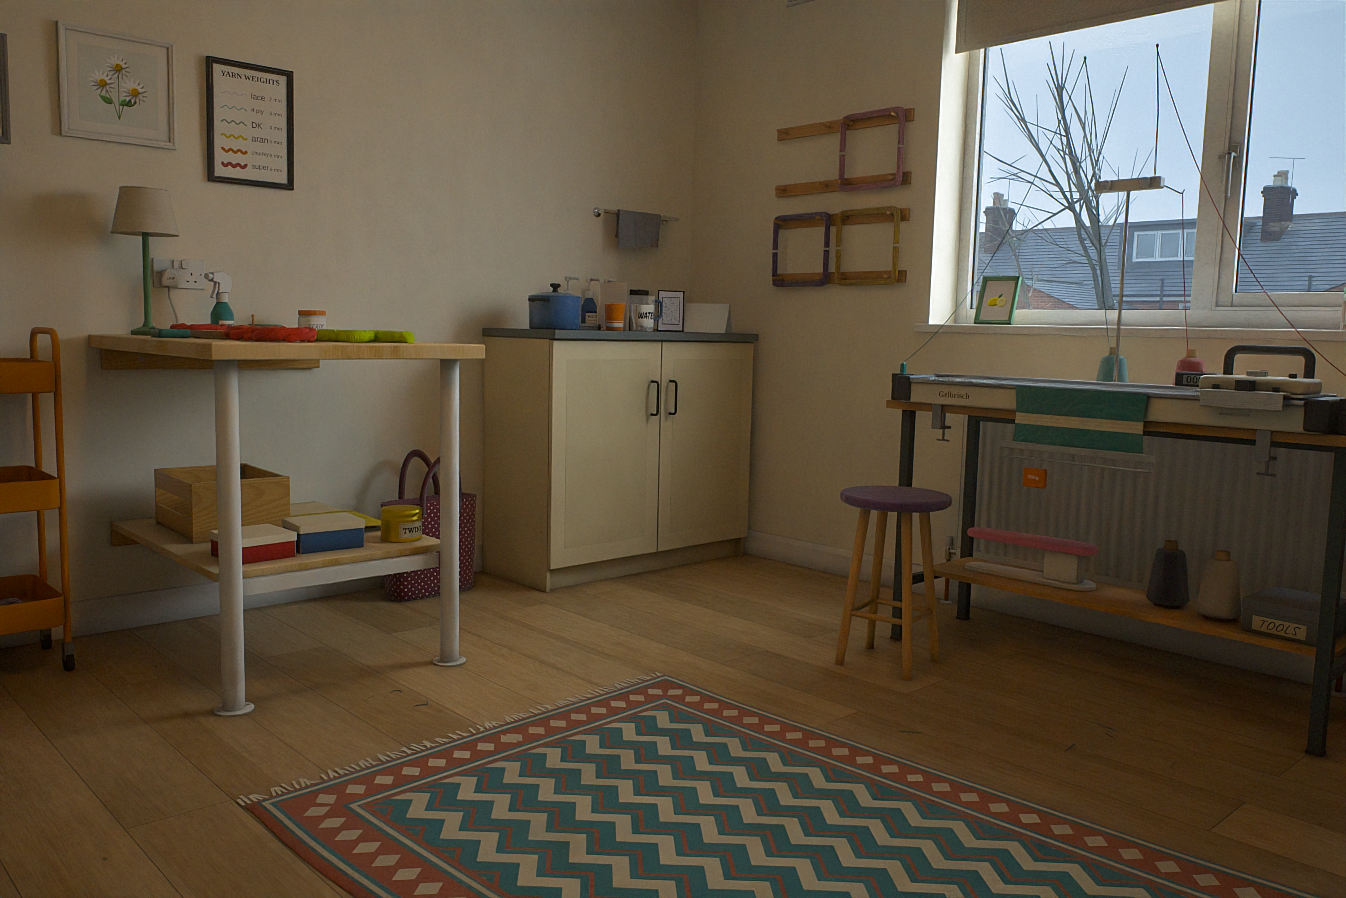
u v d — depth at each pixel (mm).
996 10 3490
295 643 3014
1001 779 2202
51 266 2912
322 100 3380
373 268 3554
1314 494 2782
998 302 3547
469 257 3800
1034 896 1729
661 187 4384
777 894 1715
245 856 1814
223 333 2655
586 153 4106
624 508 3831
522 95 3884
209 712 2472
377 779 2111
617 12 4141
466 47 3709
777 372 4215
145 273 2943
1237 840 1957
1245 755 2360
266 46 3245
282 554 2636
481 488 3931
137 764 2176
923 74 3648
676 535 4023
